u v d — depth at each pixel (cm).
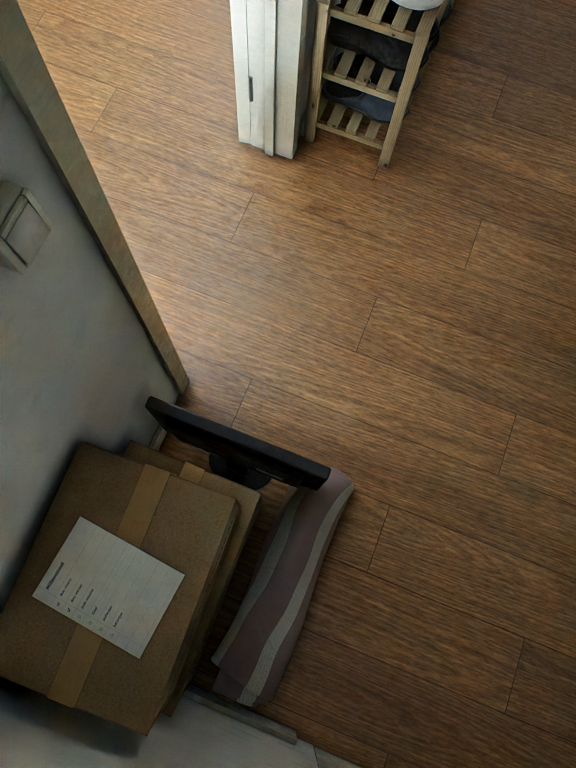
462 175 192.3
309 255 183.0
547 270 183.9
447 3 174.0
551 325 178.9
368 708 149.2
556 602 157.3
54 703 107.1
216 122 195.2
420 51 146.7
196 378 171.3
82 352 95.9
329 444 167.2
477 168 193.2
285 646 145.2
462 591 157.4
